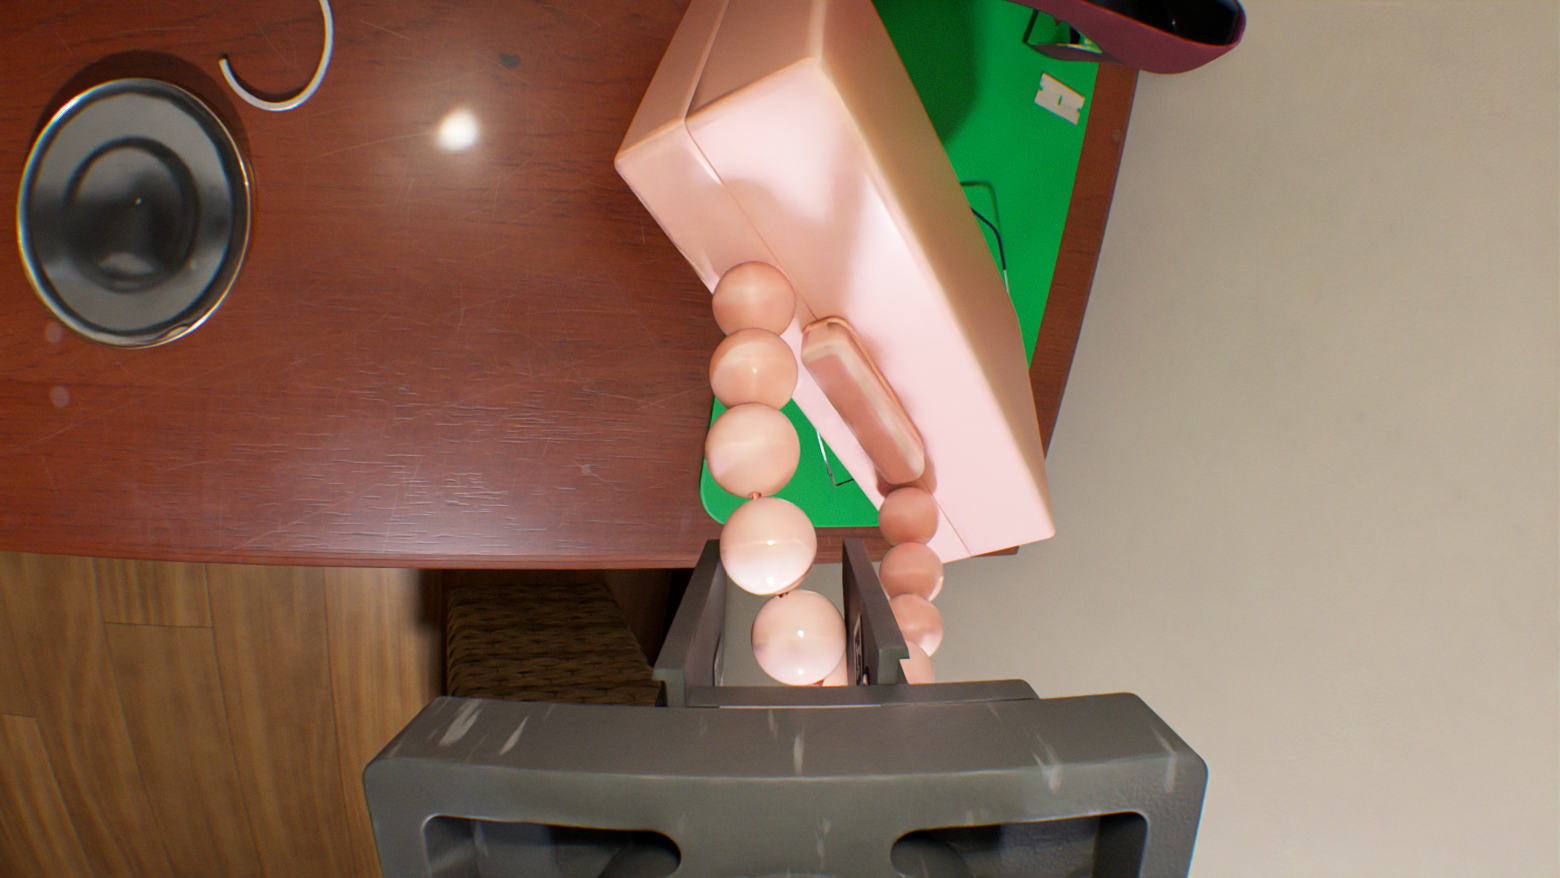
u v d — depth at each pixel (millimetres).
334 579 1088
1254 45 419
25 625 871
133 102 245
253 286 301
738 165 177
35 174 232
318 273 312
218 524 325
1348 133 366
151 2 238
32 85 223
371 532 361
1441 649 313
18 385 260
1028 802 80
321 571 1075
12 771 902
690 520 436
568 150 342
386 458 353
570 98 334
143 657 981
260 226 294
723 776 80
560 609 1176
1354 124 362
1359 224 365
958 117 416
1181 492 477
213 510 322
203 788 1085
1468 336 309
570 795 80
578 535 410
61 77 229
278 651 1081
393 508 362
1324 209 384
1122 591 516
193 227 275
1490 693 284
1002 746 85
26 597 863
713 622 149
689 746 87
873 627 122
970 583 664
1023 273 472
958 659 672
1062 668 561
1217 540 449
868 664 126
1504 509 289
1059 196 464
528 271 354
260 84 274
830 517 472
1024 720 91
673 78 196
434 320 342
